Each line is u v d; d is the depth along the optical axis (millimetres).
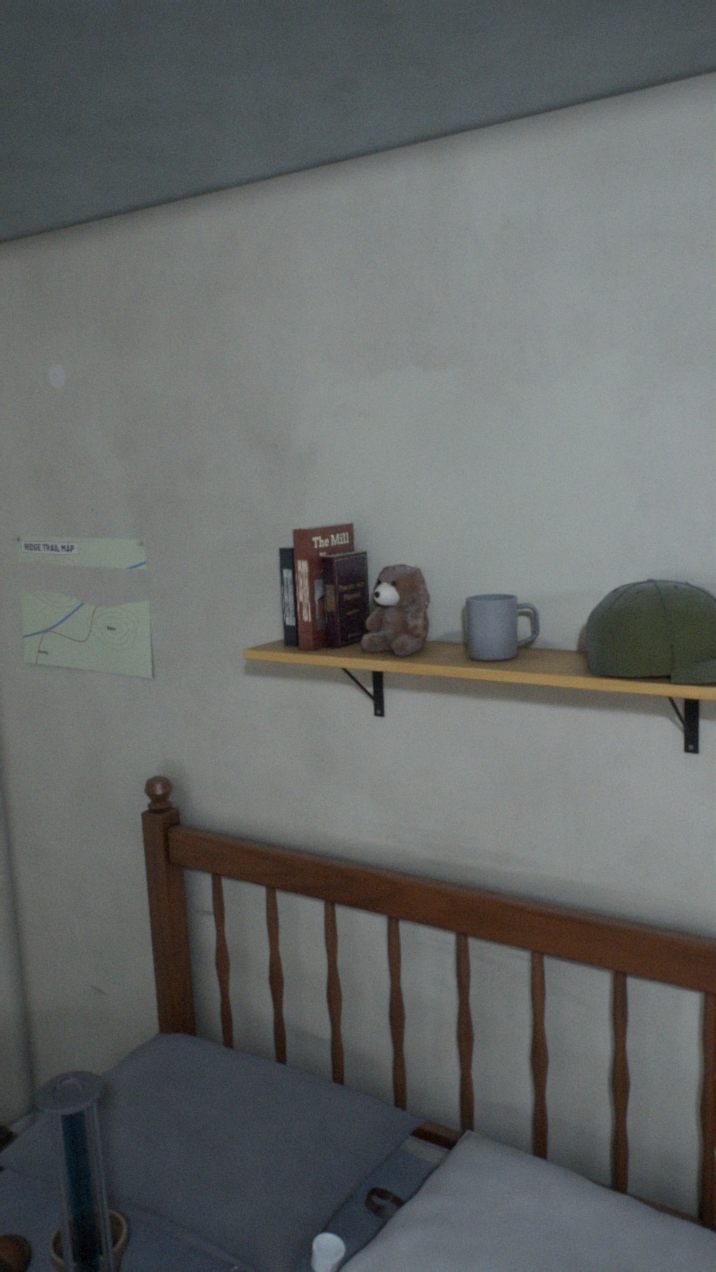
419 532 1824
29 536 2406
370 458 1856
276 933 2098
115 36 1225
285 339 1917
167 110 1491
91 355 2201
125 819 2378
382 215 1765
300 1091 1821
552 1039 1840
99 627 2322
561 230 1598
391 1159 1845
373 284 1796
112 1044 2537
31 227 2166
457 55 1338
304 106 1503
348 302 1830
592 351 1602
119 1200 1677
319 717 2015
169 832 2204
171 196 1970
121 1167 1693
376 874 1917
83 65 1308
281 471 1971
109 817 2408
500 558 1745
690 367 1524
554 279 1617
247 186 1910
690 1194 1739
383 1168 1825
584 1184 1572
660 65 1408
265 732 2099
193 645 2171
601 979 1767
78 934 2542
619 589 1507
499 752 1806
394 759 1932
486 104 1533
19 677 2509
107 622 2305
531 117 1596
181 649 2193
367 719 1952
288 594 1844
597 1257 1427
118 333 2148
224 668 2133
